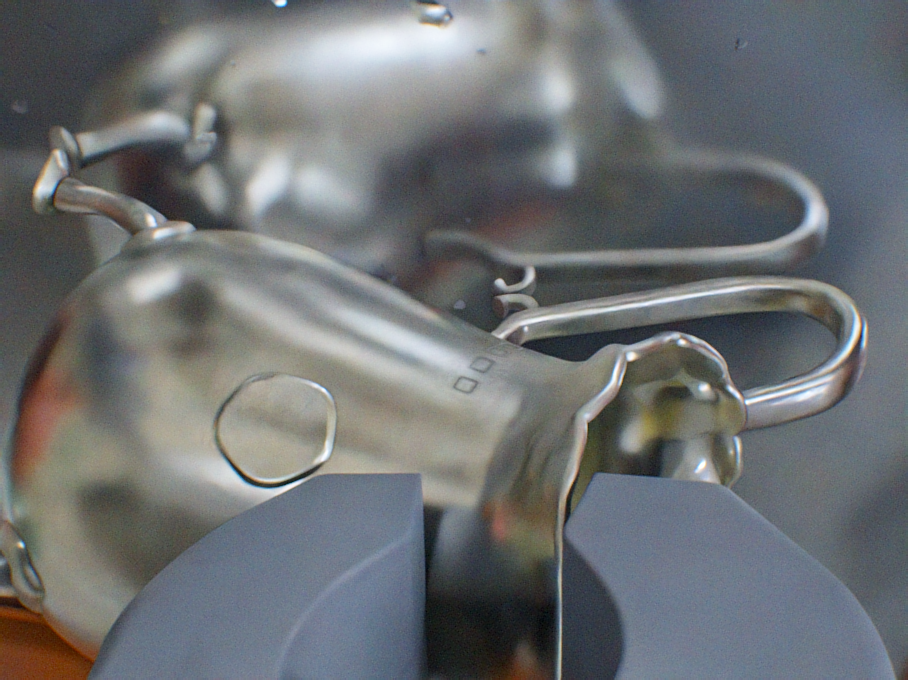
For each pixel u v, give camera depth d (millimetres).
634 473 267
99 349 242
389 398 235
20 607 328
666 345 240
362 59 271
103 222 284
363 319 244
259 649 168
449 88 274
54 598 247
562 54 271
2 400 302
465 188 283
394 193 284
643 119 278
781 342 302
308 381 236
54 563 243
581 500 208
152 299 245
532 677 217
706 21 269
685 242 290
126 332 242
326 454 232
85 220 284
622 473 267
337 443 233
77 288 255
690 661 165
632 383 255
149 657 167
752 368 304
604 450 267
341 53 270
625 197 285
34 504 243
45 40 267
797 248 292
